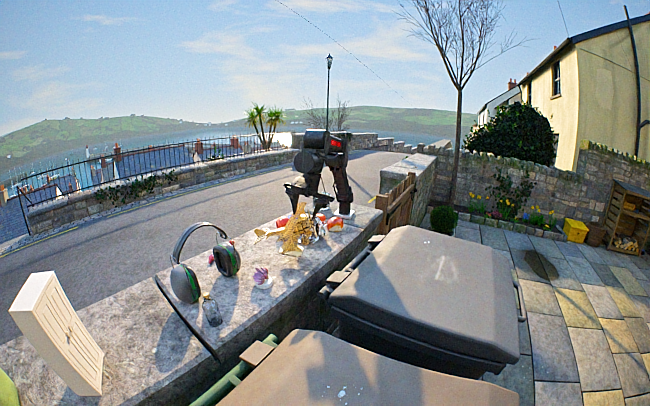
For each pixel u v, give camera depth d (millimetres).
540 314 1328
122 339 337
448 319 414
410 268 607
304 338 390
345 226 1082
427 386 269
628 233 1765
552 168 2909
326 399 258
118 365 266
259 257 795
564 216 2778
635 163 1549
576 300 1298
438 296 489
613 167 1949
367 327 504
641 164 1439
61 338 150
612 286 1196
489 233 2994
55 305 171
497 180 3438
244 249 838
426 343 425
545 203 2987
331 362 328
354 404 250
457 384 260
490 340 337
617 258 1625
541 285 1692
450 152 3851
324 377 298
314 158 630
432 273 581
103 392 183
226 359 441
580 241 2335
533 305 1461
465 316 415
